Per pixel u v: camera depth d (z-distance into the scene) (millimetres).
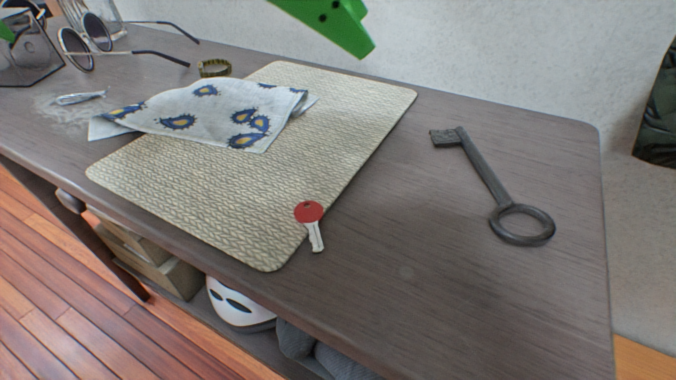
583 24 313
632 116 340
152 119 339
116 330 980
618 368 474
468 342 177
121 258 856
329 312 191
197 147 308
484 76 387
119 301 1050
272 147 306
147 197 257
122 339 960
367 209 252
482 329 182
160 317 1009
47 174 293
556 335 179
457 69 397
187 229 233
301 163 288
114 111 335
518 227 237
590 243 226
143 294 1028
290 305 194
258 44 528
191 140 315
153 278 800
